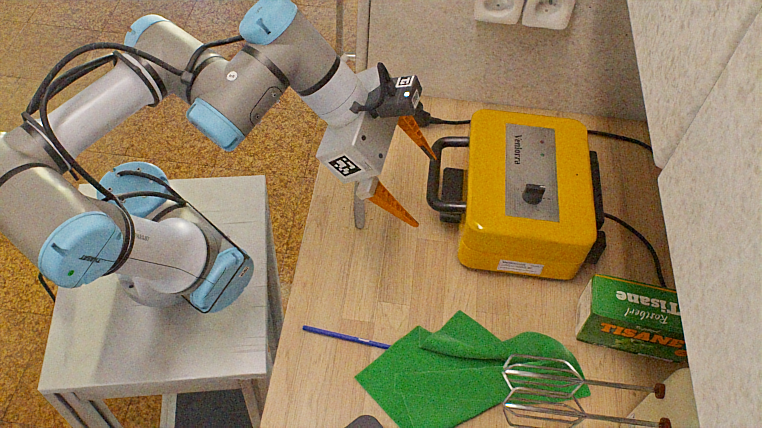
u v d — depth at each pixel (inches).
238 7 107.79
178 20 105.23
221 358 36.93
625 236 39.92
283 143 90.59
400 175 42.06
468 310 36.51
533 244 35.03
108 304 38.63
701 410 11.96
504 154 37.93
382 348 34.96
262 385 37.85
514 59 43.23
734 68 12.36
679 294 13.47
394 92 28.69
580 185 36.78
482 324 36.03
